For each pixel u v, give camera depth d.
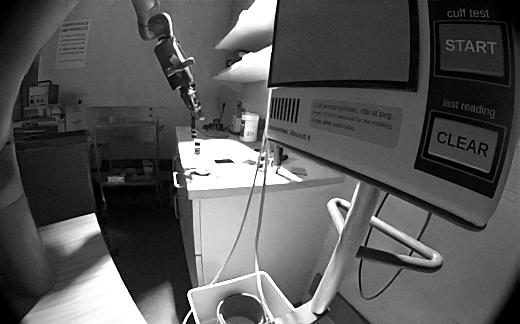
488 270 0.201
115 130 1.462
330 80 0.149
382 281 0.501
